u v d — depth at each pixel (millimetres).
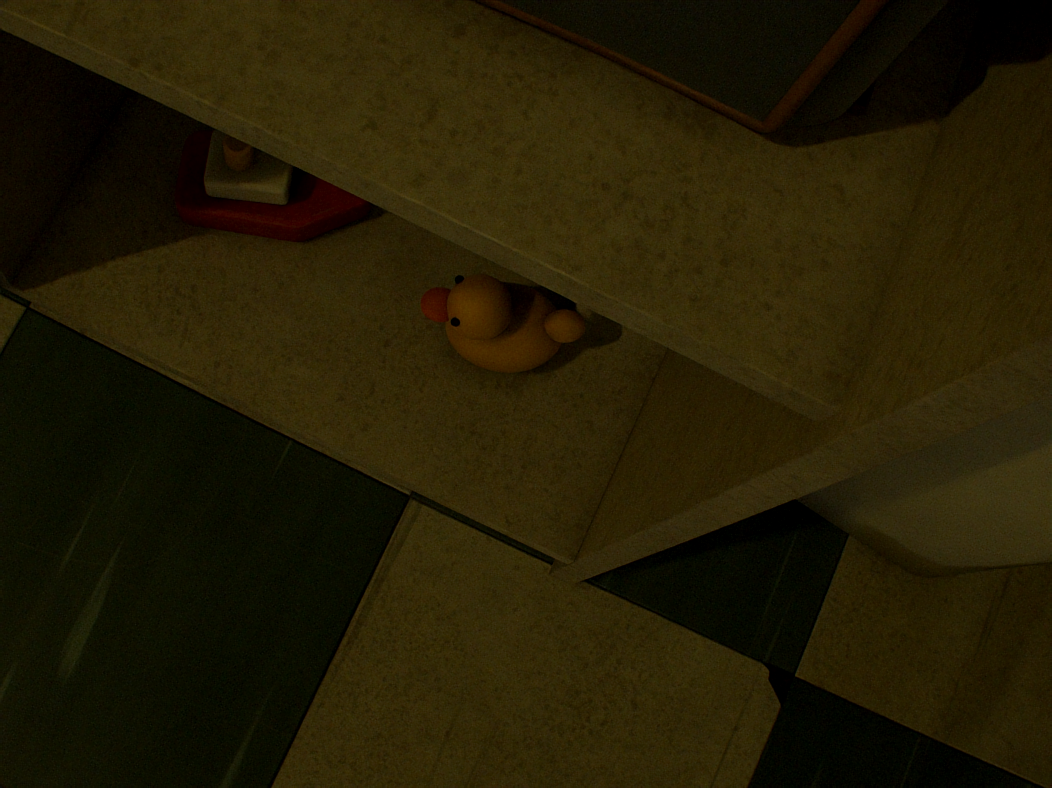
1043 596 896
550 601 833
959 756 856
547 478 762
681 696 833
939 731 858
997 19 404
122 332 738
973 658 875
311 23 386
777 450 434
